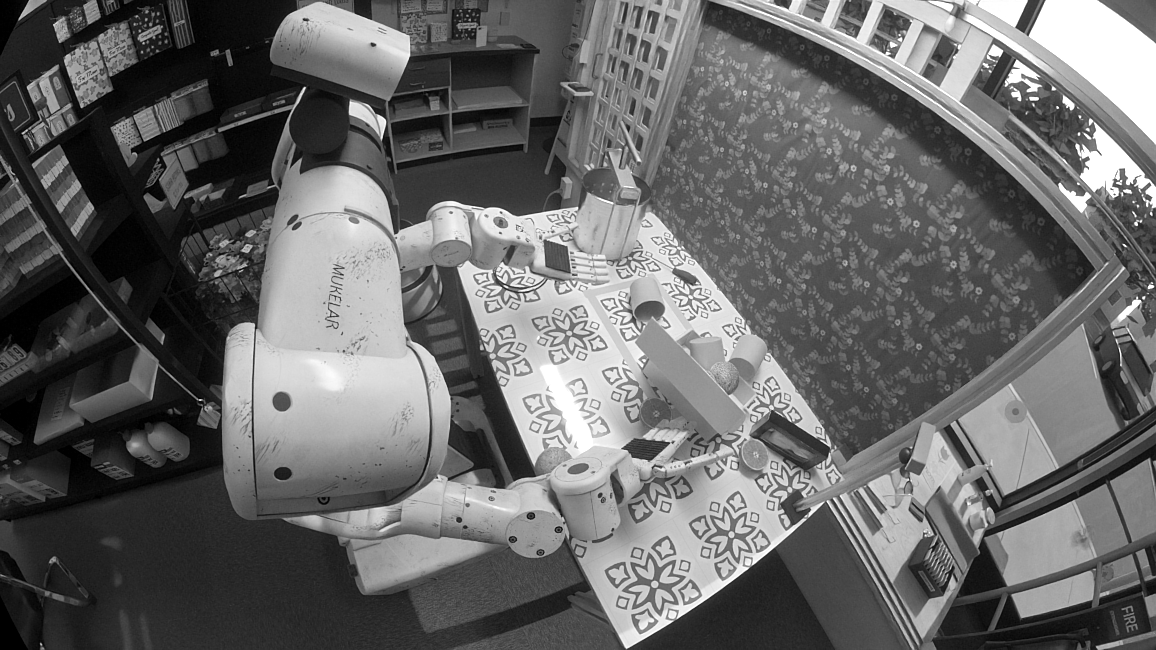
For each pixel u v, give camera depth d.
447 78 2.099
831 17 0.611
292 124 0.189
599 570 0.567
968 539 0.930
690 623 1.116
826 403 0.803
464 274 0.924
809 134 0.655
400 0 1.833
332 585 0.959
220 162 1.859
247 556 0.901
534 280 0.952
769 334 0.929
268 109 1.676
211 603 0.721
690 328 0.859
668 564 0.588
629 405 0.781
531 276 0.959
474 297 0.884
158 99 1.188
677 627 1.103
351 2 1.614
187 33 1.013
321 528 0.309
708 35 0.775
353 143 0.258
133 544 0.671
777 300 0.877
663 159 1.108
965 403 0.462
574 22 2.195
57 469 0.486
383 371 0.199
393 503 0.244
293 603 0.865
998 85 0.739
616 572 0.569
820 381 0.808
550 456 0.649
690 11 0.750
